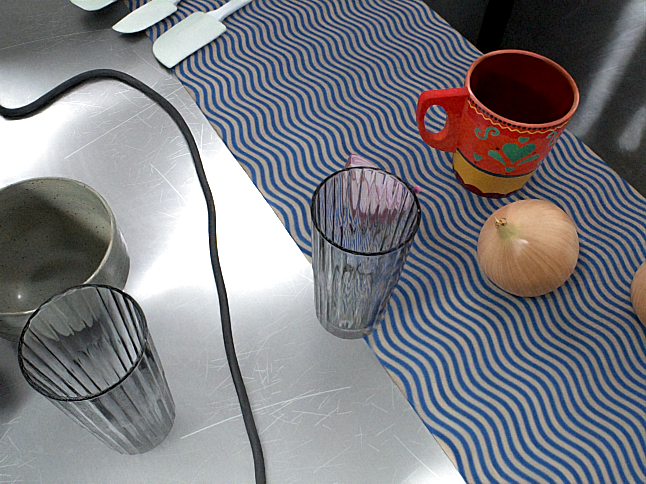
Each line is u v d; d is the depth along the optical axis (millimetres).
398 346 485
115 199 558
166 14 696
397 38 697
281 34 695
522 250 457
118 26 681
